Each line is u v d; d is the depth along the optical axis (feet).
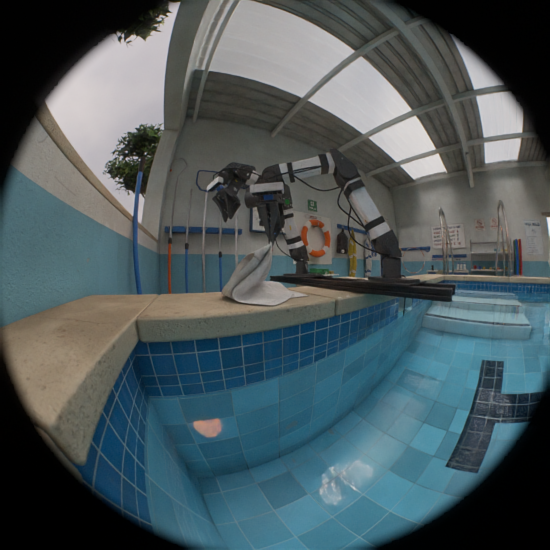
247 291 1.535
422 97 3.323
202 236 6.613
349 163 1.534
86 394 0.173
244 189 7.410
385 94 4.081
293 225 2.841
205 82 3.802
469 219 8.003
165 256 5.894
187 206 6.235
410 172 10.421
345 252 10.323
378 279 1.709
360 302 1.626
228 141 6.859
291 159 8.618
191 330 0.900
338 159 1.553
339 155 1.549
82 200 0.840
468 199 7.738
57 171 0.370
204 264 6.163
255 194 1.485
